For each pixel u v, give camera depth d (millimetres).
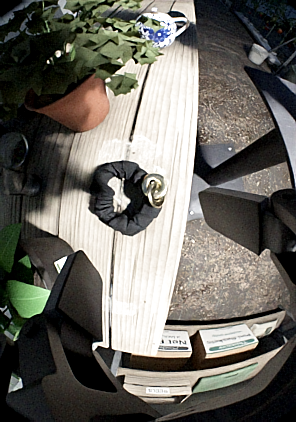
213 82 960
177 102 198
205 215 75
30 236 203
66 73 50
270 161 367
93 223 201
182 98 197
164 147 199
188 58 195
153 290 203
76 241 202
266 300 992
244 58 945
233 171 600
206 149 961
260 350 750
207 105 966
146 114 198
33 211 202
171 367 639
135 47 68
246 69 189
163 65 196
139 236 201
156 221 201
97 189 173
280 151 299
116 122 199
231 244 984
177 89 197
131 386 359
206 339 738
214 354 595
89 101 135
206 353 608
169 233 201
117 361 487
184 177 200
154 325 204
